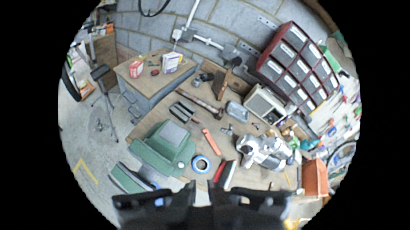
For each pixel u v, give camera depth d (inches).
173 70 19.03
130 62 16.37
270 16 11.77
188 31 19.25
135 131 10.92
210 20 17.11
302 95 13.76
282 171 14.48
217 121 17.44
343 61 3.43
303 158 20.06
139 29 22.95
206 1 13.78
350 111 8.92
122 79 14.88
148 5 15.97
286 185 13.03
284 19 10.71
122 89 17.69
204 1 13.87
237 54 19.27
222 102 20.95
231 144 15.57
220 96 20.16
